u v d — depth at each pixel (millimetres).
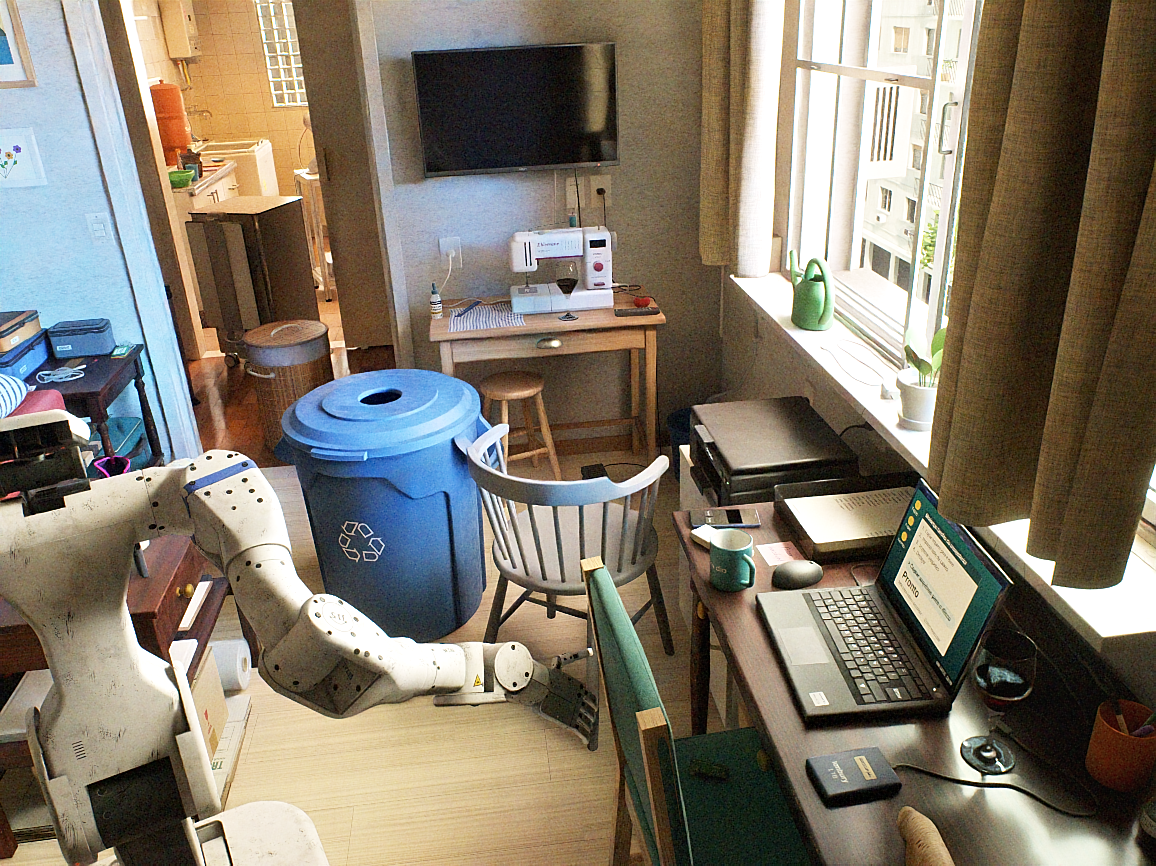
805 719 1452
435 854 2176
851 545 1865
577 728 1593
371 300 5366
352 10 3414
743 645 1636
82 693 1333
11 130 3277
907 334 1943
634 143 3562
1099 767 1311
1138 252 1060
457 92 3324
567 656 1614
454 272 3690
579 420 4018
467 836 2219
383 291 5352
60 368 3326
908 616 1612
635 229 3700
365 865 2156
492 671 1477
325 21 4744
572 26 3366
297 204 5173
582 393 3967
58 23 3180
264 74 7720
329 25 4754
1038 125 1150
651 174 3618
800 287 2533
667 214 3690
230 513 1291
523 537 2604
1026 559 1483
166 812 1418
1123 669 1539
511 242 3387
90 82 3254
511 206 3608
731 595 1774
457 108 3347
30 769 2484
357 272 5290
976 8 1904
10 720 2162
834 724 1450
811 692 1490
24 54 3186
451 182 3545
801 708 1471
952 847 1233
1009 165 1193
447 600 2869
